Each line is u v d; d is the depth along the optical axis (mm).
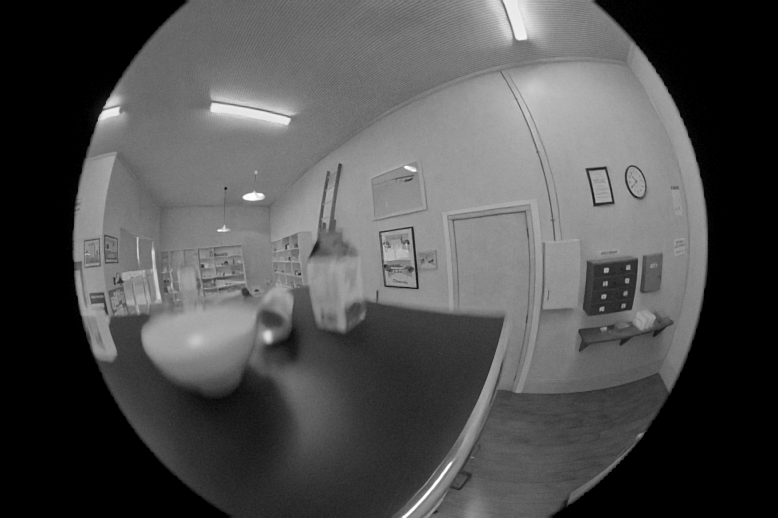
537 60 840
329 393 123
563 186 1107
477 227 1705
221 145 1903
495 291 1610
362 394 124
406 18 723
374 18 712
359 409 105
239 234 5149
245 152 2411
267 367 148
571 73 644
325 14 576
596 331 804
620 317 657
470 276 1778
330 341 227
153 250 2139
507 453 589
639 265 539
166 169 1483
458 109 1653
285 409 92
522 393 1276
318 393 121
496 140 1463
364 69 1394
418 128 2011
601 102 535
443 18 684
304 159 3348
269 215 6114
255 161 2843
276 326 216
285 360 169
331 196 3223
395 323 280
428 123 1917
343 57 1163
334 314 267
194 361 59
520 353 1395
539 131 1155
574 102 785
